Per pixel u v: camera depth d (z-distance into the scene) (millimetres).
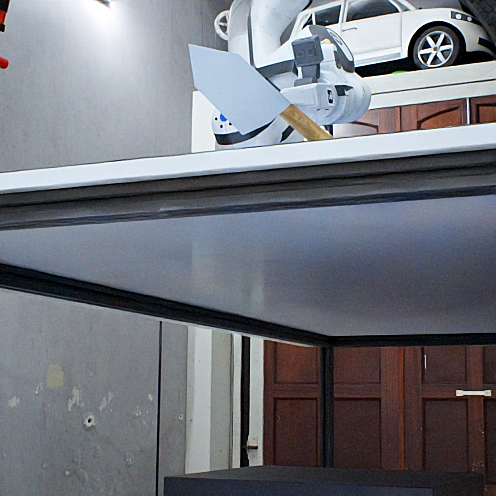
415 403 4506
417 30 4918
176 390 4632
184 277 1557
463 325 2368
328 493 1303
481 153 778
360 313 2103
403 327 2443
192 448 4663
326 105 1565
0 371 3459
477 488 1512
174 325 4646
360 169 816
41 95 3767
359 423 4610
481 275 1497
